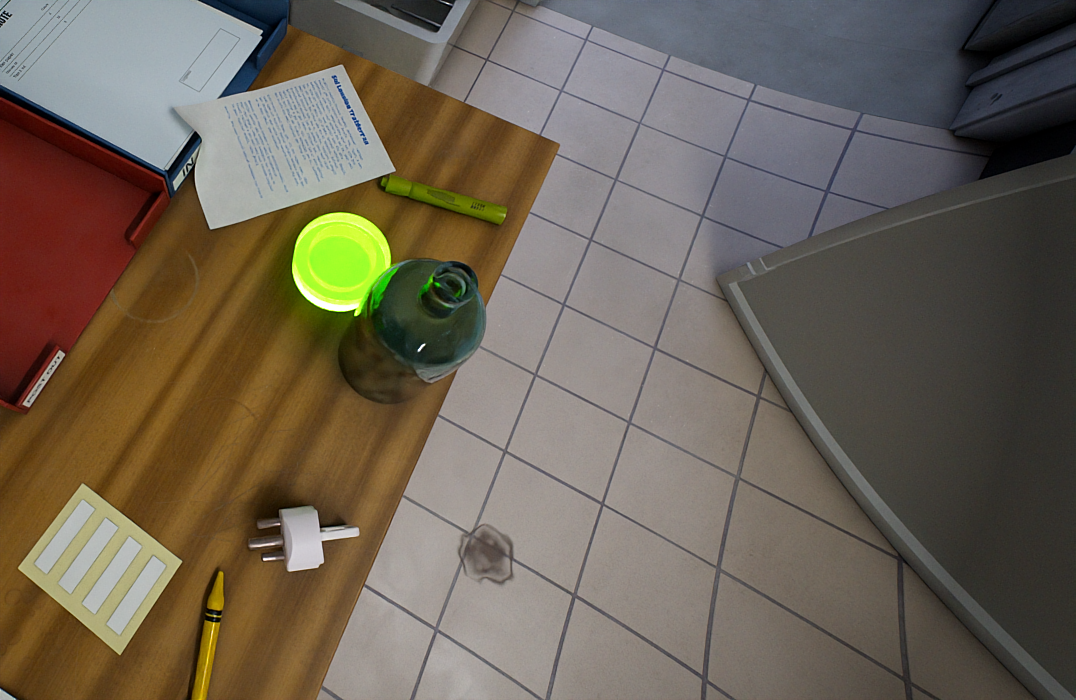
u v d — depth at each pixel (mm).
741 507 1397
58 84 733
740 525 1385
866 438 1373
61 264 660
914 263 1230
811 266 1373
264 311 650
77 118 718
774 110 1746
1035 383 1170
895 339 1281
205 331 641
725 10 1861
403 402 620
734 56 1807
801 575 1361
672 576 1347
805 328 1413
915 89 1762
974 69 1777
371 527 580
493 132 729
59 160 703
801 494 1411
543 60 1798
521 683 1276
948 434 1268
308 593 561
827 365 1393
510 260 1584
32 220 677
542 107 1744
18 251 665
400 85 750
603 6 1867
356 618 1305
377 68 758
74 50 750
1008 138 1691
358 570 568
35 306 644
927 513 1340
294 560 514
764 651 1316
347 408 617
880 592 1362
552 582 1336
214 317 646
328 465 598
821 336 1388
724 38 1828
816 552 1376
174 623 552
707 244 1607
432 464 1410
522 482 1401
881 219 1234
